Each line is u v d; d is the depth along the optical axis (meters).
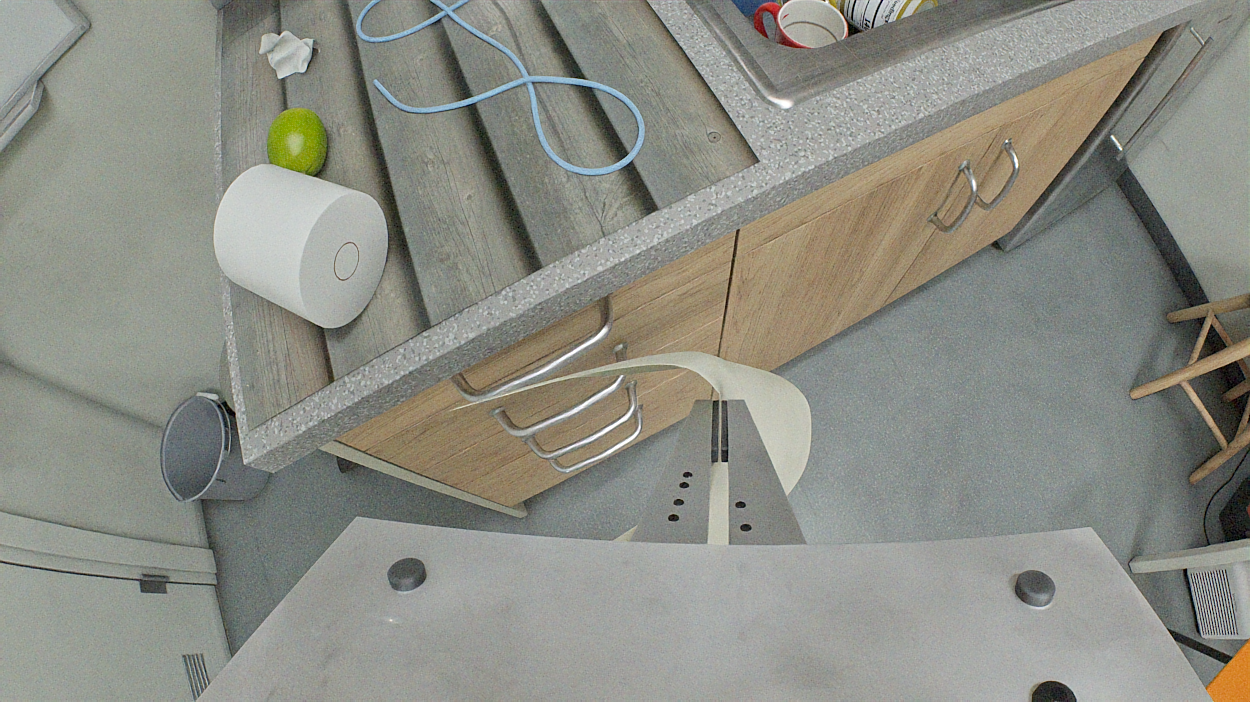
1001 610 0.064
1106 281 1.260
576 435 0.901
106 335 0.958
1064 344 1.229
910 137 0.451
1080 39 0.442
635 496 1.257
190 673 1.053
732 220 0.440
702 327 0.746
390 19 0.536
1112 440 1.137
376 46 0.524
